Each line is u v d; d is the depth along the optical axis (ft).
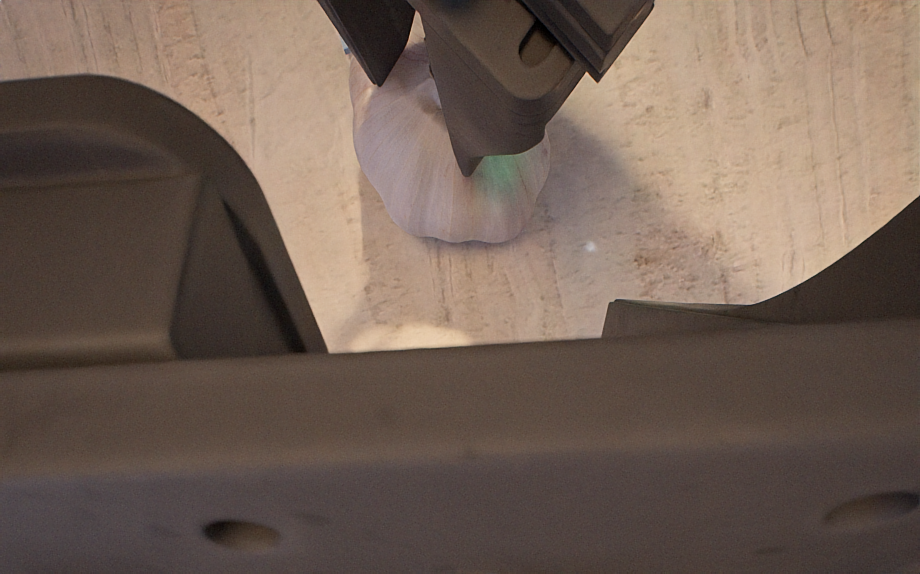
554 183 0.594
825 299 0.173
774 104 0.564
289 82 0.581
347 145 0.594
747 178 0.583
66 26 0.578
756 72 0.558
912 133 0.565
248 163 0.604
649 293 0.618
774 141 0.573
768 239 0.598
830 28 0.545
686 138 0.576
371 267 0.626
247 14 0.567
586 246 0.609
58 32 0.580
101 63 0.585
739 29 0.549
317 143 0.595
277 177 0.606
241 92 0.586
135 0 0.568
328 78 0.578
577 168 0.589
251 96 0.586
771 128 0.570
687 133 0.575
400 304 0.635
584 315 0.628
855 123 0.565
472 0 0.220
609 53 0.203
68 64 0.587
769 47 0.552
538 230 0.607
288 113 0.589
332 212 0.613
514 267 0.618
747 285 0.611
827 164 0.576
